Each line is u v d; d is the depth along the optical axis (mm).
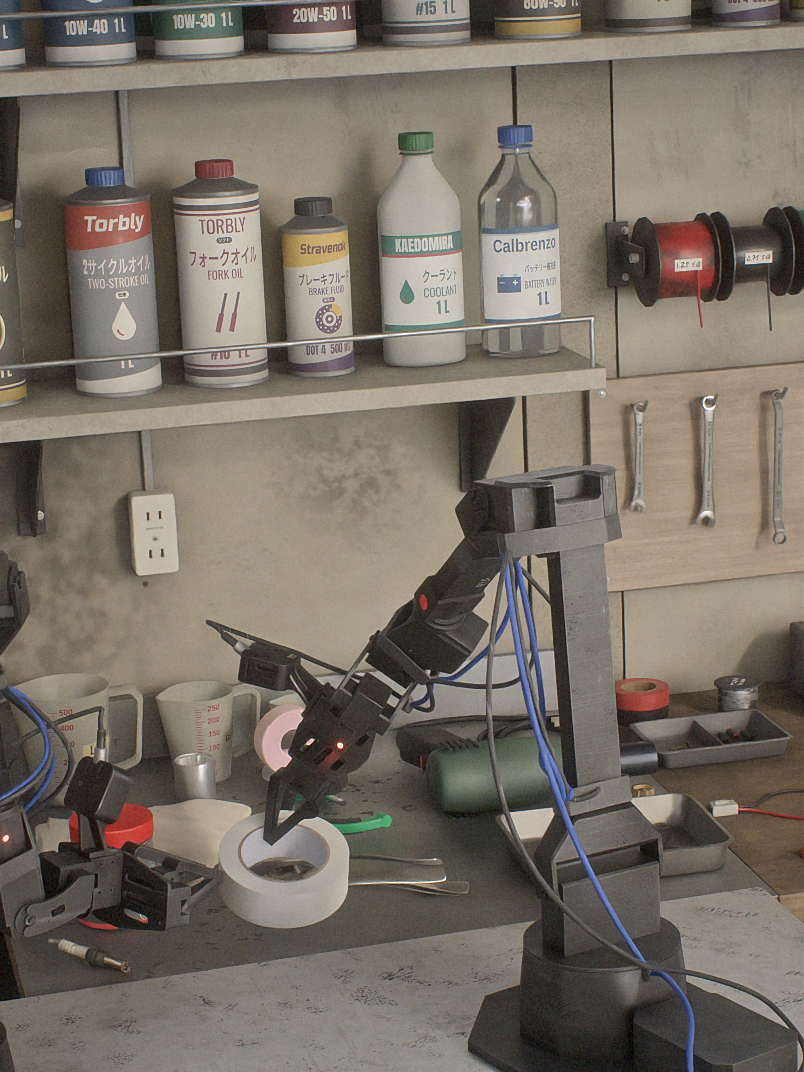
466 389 2567
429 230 2608
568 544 1936
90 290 2533
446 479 2799
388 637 2198
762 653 2936
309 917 2252
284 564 2777
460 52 2448
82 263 2530
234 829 2302
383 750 2767
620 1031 1956
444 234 2615
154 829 2511
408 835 2514
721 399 2835
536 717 1909
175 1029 2071
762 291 2836
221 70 2398
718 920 2239
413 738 2664
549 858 1960
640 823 1991
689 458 2842
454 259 2629
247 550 2764
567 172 2749
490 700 1845
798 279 2735
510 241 2633
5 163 2574
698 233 2693
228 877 2252
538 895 1984
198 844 2451
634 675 2905
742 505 2870
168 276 2676
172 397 2542
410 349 2637
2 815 2032
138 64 2387
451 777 2526
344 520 2782
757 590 2917
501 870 2413
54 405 2529
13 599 1945
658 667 2910
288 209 2690
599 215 2769
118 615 2746
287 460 2752
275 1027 2066
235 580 2768
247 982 2155
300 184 2687
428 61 2442
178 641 2769
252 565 2769
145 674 2768
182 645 2771
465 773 2528
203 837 2474
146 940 2288
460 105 2708
